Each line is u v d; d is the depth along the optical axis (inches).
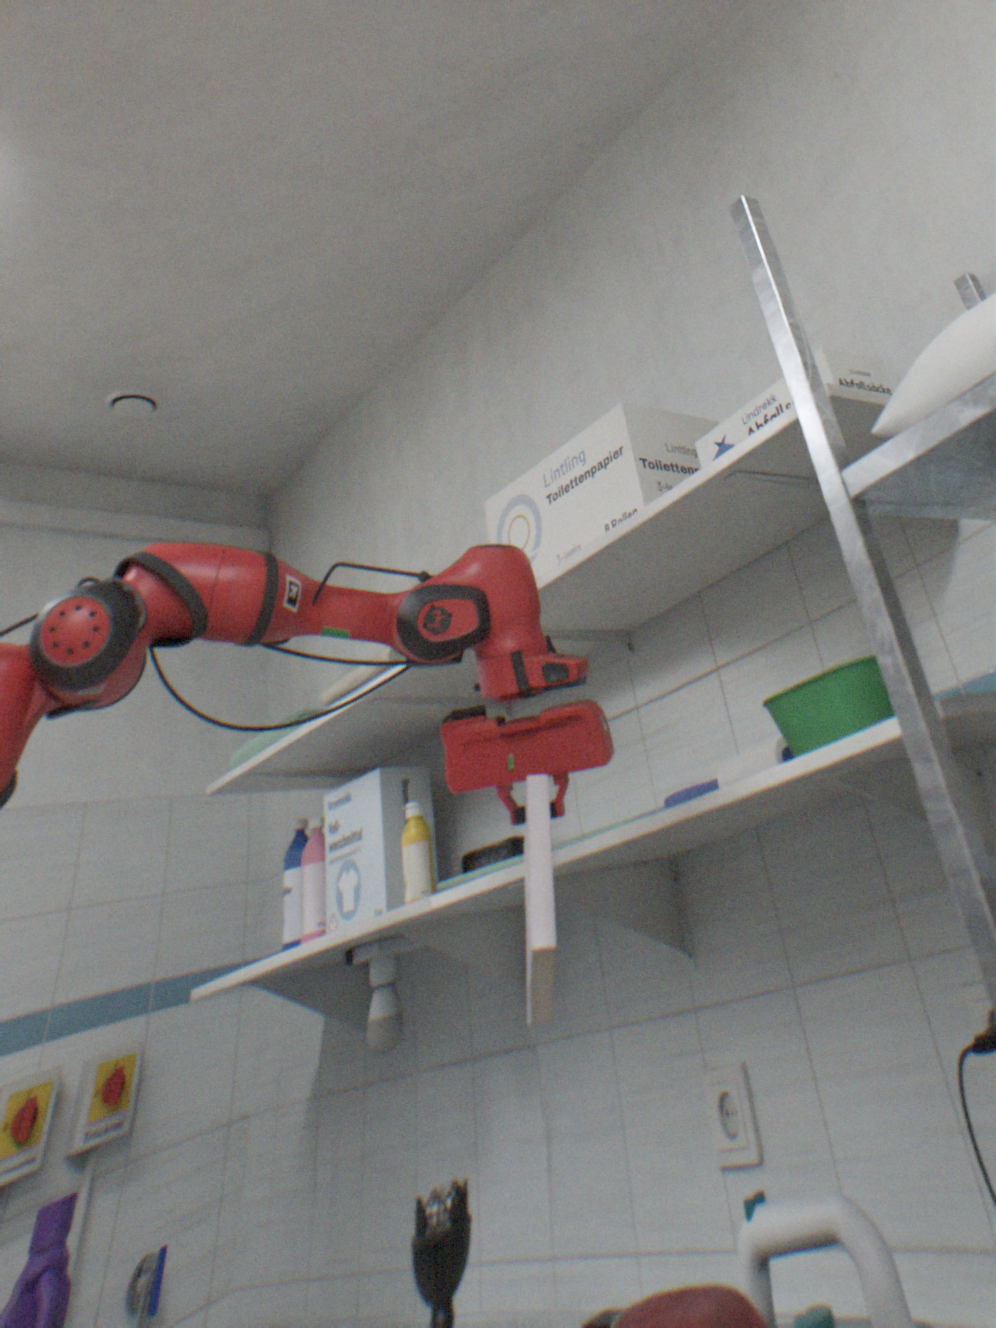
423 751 76.82
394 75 73.39
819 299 60.82
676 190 75.10
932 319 53.90
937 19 60.30
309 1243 68.71
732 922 49.98
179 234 81.07
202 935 84.92
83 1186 72.43
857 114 63.16
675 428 58.31
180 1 64.82
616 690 62.62
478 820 68.83
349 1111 69.64
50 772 86.32
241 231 82.30
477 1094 60.20
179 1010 80.94
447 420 90.55
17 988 76.39
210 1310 73.33
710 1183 46.43
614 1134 51.44
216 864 89.00
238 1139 78.52
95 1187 73.13
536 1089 56.59
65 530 100.61
